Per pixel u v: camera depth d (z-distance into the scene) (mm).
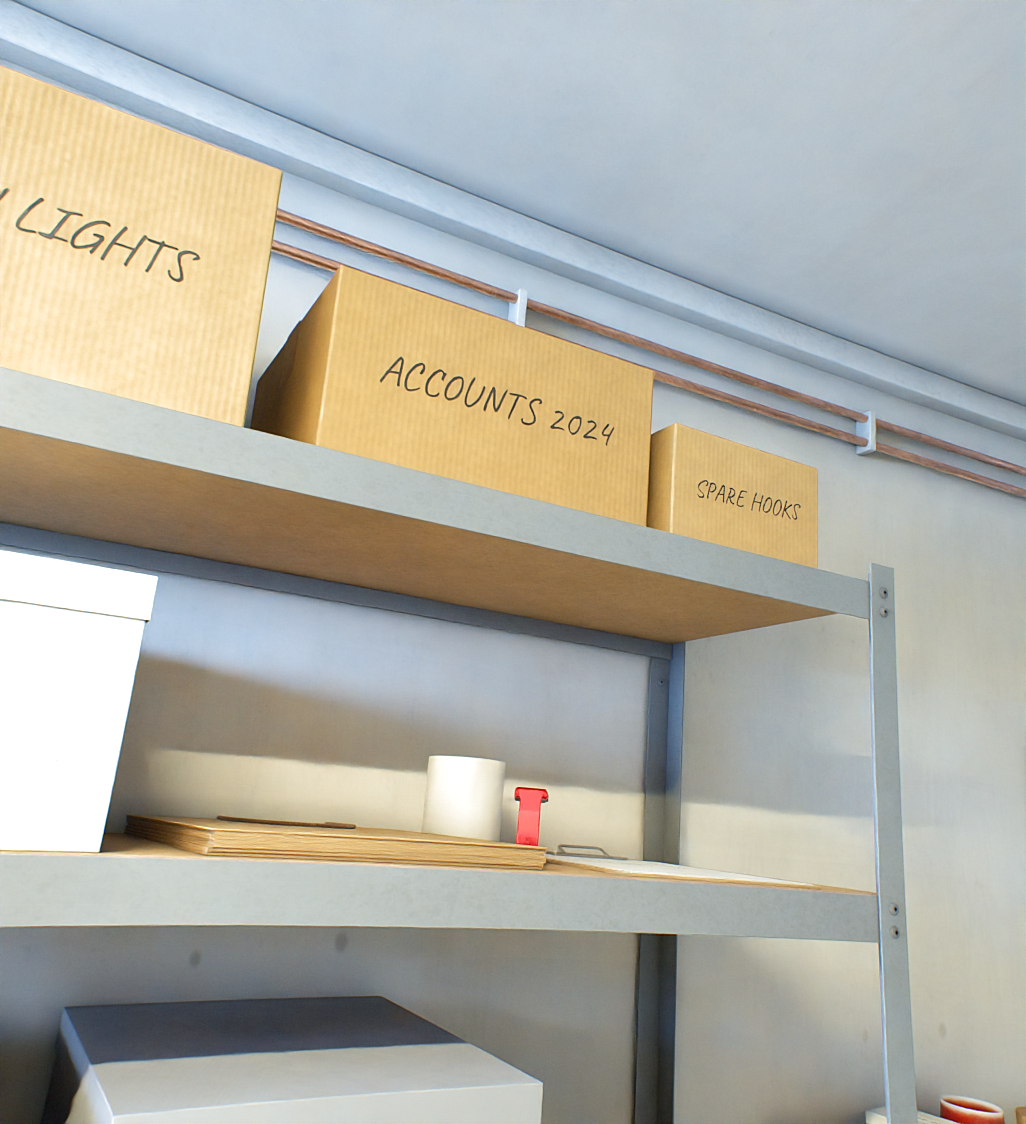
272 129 1286
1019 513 1943
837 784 1582
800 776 1549
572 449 1014
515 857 873
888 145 1271
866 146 1274
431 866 809
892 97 1193
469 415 962
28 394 726
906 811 1642
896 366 1797
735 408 1639
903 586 1748
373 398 916
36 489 939
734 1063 1388
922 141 1261
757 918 946
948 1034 1586
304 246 1317
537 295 1487
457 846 849
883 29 1099
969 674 1783
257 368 1251
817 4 1073
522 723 1333
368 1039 930
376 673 1247
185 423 775
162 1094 729
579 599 1220
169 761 1111
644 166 1337
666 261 1551
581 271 1500
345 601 1231
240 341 847
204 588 1166
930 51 1125
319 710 1203
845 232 1450
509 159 1344
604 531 949
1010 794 1769
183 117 1242
